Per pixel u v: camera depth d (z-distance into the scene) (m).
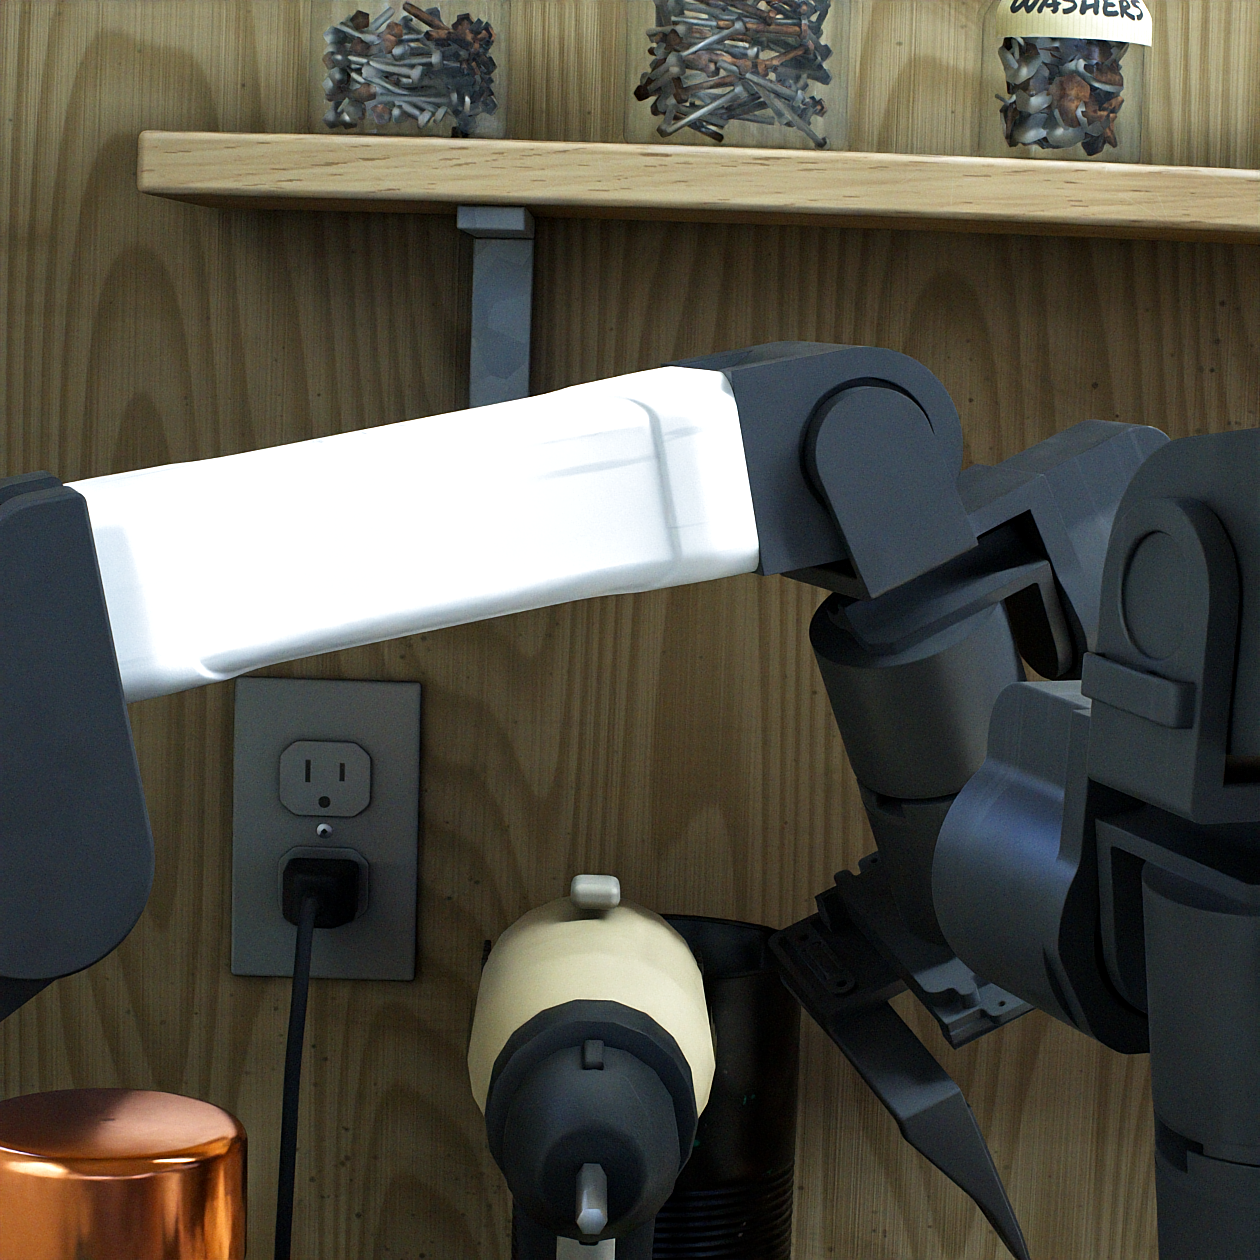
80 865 0.781
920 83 1.120
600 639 1.141
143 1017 1.153
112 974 1.151
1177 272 1.130
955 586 0.874
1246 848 0.568
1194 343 1.133
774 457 0.835
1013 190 0.952
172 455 1.129
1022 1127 1.167
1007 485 0.874
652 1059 0.763
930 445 0.841
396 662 1.140
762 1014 1.033
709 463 0.830
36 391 1.125
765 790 1.149
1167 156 1.125
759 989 1.031
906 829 0.892
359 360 1.127
